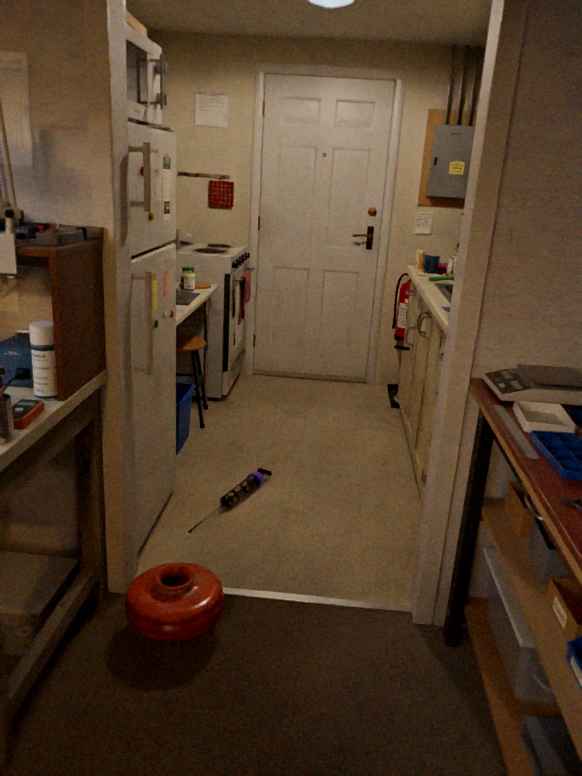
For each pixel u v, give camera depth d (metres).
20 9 1.612
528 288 1.728
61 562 1.970
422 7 2.965
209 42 3.865
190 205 4.178
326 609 2.127
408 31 3.466
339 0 2.647
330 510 2.755
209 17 3.427
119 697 1.727
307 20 3.358
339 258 4.211
